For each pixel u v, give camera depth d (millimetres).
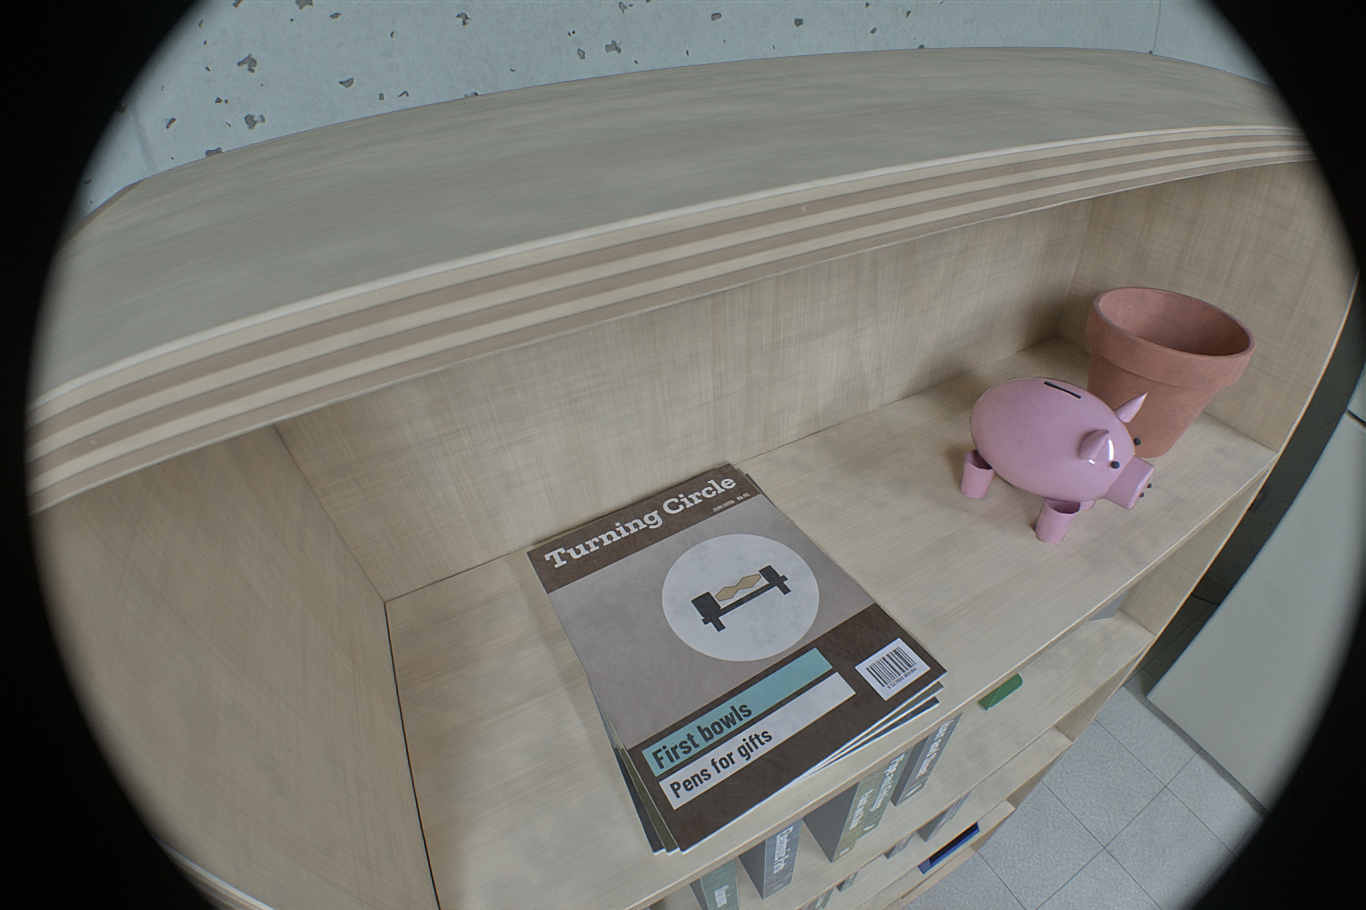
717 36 379
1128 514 512
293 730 241
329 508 421
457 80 325
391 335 91
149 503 195
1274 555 1253
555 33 335
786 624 429
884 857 873
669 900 576
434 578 503
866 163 124
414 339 93
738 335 518
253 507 293
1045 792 1584
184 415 81
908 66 314
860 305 570
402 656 445
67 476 75
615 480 541
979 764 665
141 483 193
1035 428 457
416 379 403
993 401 496
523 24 324
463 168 150
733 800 334
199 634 198
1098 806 1528
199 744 169
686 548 494
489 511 493
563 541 510
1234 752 1461
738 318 508
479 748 384
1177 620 1983
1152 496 527
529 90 321
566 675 426
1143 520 504
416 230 106
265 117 287
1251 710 1390
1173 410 515
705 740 365
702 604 448
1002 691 734
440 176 144
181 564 203
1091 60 386
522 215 108
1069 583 459
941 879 1437
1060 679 740
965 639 428
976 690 395
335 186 151
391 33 295
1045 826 1508
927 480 568
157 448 81
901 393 678
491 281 94
